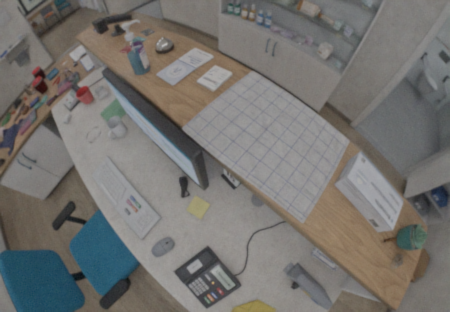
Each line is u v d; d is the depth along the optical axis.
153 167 0.840
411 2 0.520
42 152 1.149
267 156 0.489
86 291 1.151
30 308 0.354
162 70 0.616
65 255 1.264
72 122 0.956
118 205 0.753
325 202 0.440
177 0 2.157
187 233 0.729
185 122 0.531
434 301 0.568
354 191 0.402
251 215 0.759
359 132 1.800
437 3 0.351
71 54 1.296
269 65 1.825
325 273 0.647
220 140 0.507
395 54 0.923
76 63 1.188
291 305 0.600
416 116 1.988
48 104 1.040
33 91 1.100
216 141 0.506
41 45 2.004
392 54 0.946
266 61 1.810
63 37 2.967
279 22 1.543
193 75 0.610
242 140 0.507
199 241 0.717
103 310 1.098
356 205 0.424
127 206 0.751
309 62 1.445
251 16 1.539
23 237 1.268
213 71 0.601
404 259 0.353
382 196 0.376
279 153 0.493
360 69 1.297
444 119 1.795
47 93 1.095
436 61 1.571
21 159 0.974
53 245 1.287
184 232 0.730
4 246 1.066
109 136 0.828
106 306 0.659
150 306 1.159
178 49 0.678
